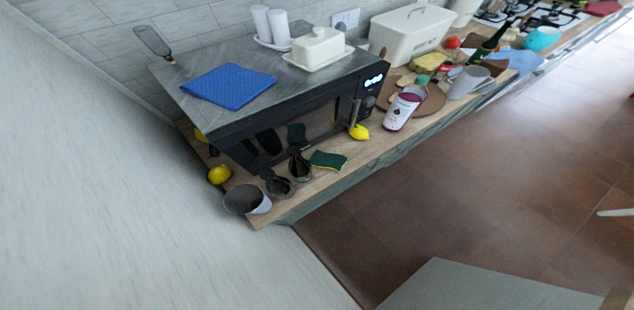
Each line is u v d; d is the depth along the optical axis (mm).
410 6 907
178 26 539
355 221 1384
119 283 166
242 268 358
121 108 486
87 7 426
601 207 1427
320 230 1353
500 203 1448
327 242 1311
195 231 326
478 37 981
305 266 797
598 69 2317
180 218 319
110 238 191
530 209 1423
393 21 829
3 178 156
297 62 508
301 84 471
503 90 1385
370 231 1348
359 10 822
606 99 2040
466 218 1391
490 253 1269
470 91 845
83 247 165
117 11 455
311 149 695
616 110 1954
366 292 1161
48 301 123
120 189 256
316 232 1346
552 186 1519
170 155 512
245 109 427
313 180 630
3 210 140
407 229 1353
